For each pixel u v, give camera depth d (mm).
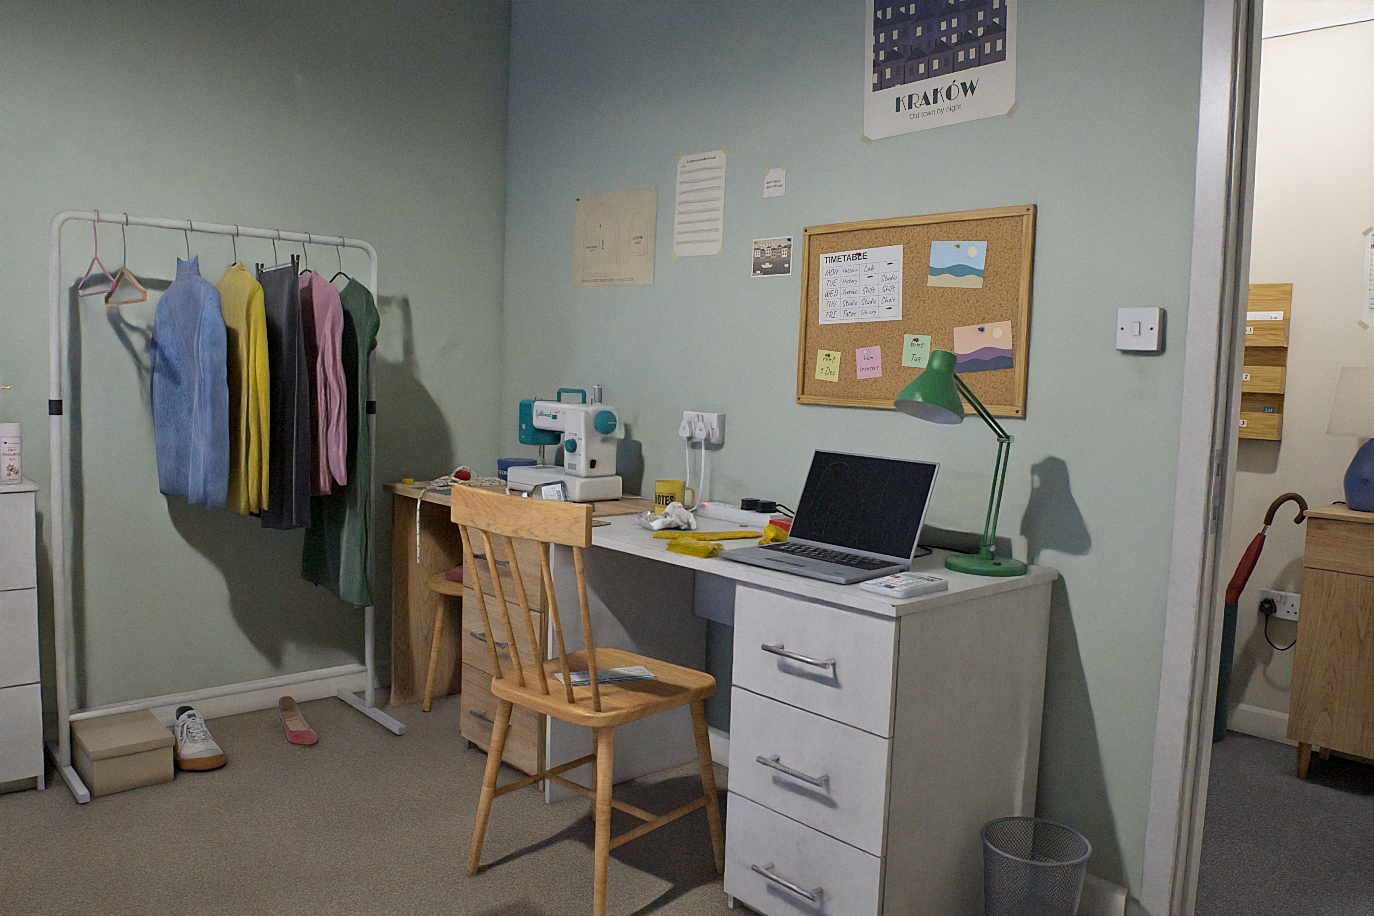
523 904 2132
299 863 2261
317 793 2640
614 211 3264
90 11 2768
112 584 2942
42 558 2811
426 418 3594
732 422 2902
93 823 2393
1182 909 2035
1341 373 2941
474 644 2919
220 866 2226
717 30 2897
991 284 2271
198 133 2997
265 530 3239
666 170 3076
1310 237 3155
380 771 2806
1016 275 2225
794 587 1947
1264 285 3256
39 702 2528
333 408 2881
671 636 2883
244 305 2741
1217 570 1973
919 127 2404
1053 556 2190
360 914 2060
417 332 3542
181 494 2853
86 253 2823
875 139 2501
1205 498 1937
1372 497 2870
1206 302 1922
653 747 2872
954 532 2373
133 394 2940
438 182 3545
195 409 2689
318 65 3222
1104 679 2111
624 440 3263
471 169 3628
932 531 2418
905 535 2106
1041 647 2165
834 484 2272
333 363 2856
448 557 3442
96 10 2778
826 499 2271
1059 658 2186
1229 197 1897
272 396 2946
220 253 3073
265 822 2456
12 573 2466
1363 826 2609
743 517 2670
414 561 3357
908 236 2431
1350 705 2808
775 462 2784
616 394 3286
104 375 2883
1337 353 3111
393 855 2322
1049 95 2160
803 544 2265
